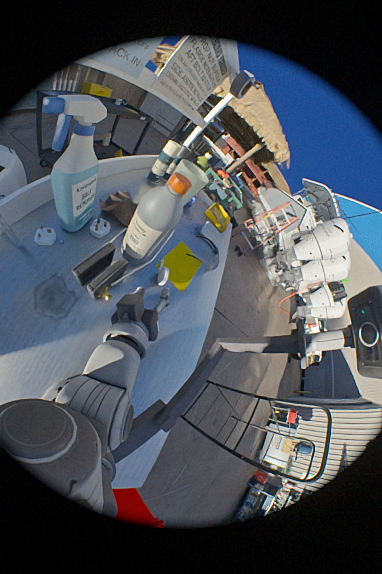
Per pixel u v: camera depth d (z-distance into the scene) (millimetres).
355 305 61
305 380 6231
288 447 990
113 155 1128
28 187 116
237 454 339
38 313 152
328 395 3979
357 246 6871
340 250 1240
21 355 104
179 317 367
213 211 764
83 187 157
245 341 205
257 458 1231
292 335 148
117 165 323
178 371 307
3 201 78
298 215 2054
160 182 515
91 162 133
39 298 160
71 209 173
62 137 60
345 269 1389
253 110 1451
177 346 332
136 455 140
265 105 1507
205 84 136
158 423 118
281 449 1050
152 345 290
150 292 333
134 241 241
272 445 1271
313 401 2270
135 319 115
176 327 350
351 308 68
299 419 1646
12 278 124
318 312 2747
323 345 99
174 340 333
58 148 68
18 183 338
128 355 79
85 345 198
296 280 2453
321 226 1587
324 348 98
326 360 5794
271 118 1589
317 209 3754
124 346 84
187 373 321
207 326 427
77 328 198
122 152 1250
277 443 1241
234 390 869
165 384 272
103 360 69
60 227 214
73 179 125
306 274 2215
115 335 101
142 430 111
